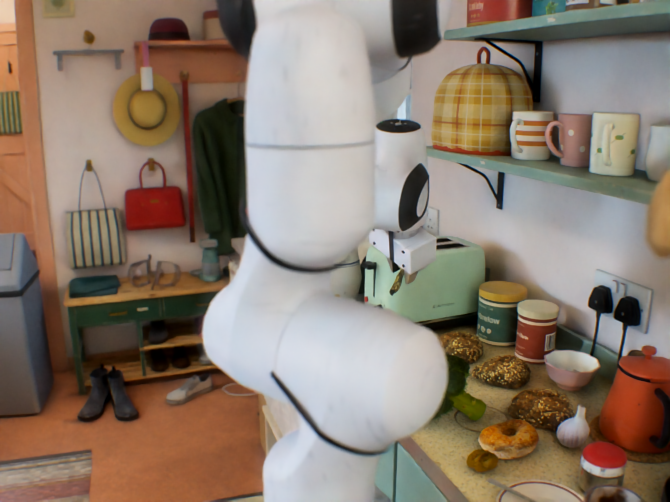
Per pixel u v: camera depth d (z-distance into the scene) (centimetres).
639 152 111.3
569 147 112.5
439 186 185.3
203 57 315.0
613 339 122.1
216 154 321.9
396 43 53.3
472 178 167.5
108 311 297.1
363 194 50.2
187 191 330.6
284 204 48.7
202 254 341.6
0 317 265.1
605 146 97.7
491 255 162.2
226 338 57.0
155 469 241.8
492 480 87.4
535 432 97.5
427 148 149.2
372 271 148.4
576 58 124.5
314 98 46.4
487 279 164.4
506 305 136.3
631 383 94.9
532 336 128.2
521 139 122.8
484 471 92.6
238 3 52.8
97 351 334.0
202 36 313.9
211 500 223.0
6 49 521.4
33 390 276.8
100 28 296.2
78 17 291.3
